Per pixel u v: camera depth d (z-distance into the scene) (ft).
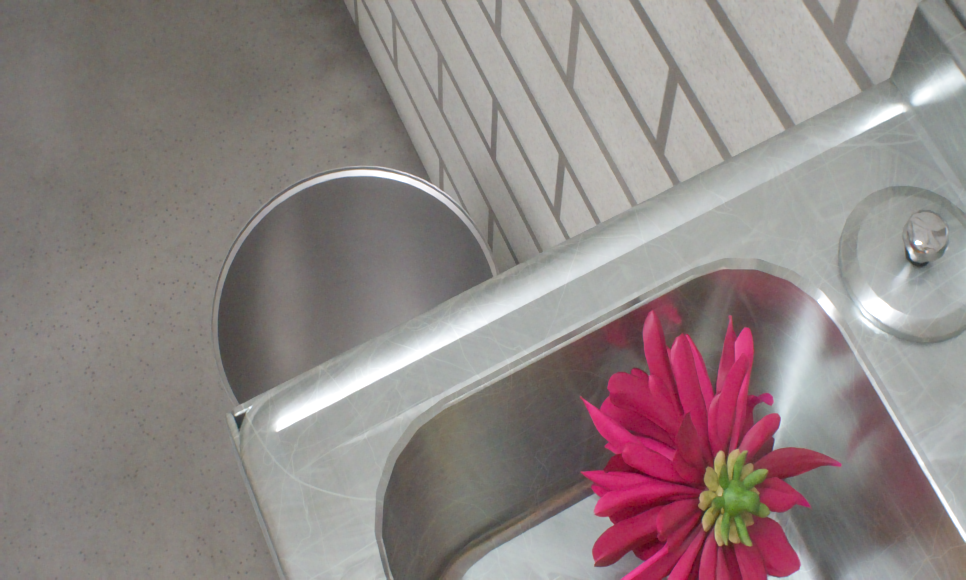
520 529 2.302
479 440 2.070
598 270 2.045
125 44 5.819
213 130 5.638
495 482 2.183
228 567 4.866
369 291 4.717
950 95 2.060
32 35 5.837
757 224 2.081
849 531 2.157
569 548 2.292
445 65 4.765
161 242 5.416
